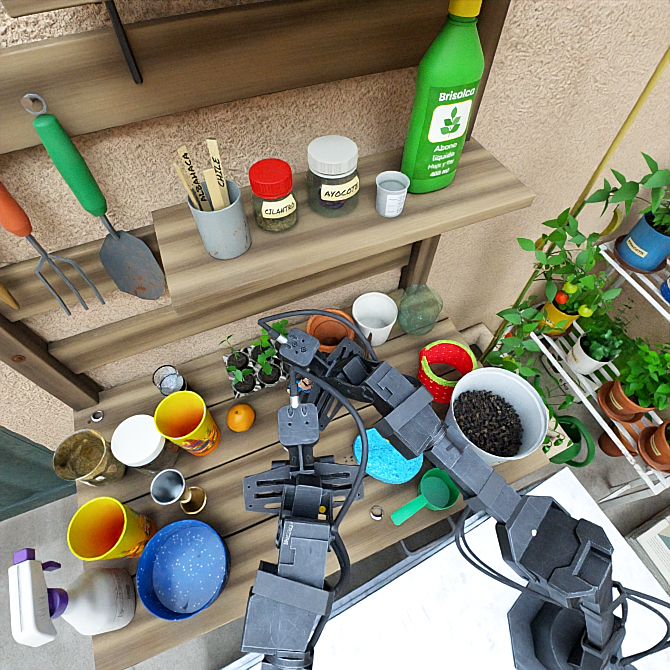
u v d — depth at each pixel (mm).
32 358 578
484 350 1297
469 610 718
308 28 402
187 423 695
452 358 769
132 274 541
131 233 521
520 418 683
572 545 452
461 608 720
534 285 1267
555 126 706
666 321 1409
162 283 568
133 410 734
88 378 731
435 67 384
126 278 537
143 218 526
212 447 681
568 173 842
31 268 489
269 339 790
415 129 444
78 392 687
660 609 713
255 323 821
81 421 721
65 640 1166
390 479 645
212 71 398
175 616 526
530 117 663
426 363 698
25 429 787
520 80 592
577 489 838
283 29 393
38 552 1299
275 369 744
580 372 1199
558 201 917
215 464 681
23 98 317
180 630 549
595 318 1107
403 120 569
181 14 361
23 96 348
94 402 730
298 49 415
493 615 713
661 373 969
